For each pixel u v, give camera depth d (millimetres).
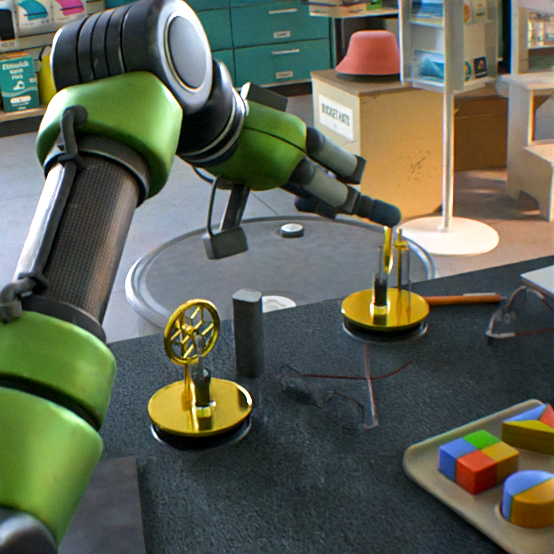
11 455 387
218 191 3990
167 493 826
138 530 768
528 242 3157
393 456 829
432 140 3368
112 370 451
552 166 3177
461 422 861
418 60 2972
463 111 3742
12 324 432
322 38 5233
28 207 4088
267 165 605
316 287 1328
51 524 390
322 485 806
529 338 986
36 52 5442
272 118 601
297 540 745
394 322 1010
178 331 868
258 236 1526
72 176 479
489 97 4130
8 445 390
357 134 3325
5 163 4773
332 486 803
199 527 777
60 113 496
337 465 829
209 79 551
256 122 600
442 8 2801
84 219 471
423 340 1013
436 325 1040
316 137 610
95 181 482
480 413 870
